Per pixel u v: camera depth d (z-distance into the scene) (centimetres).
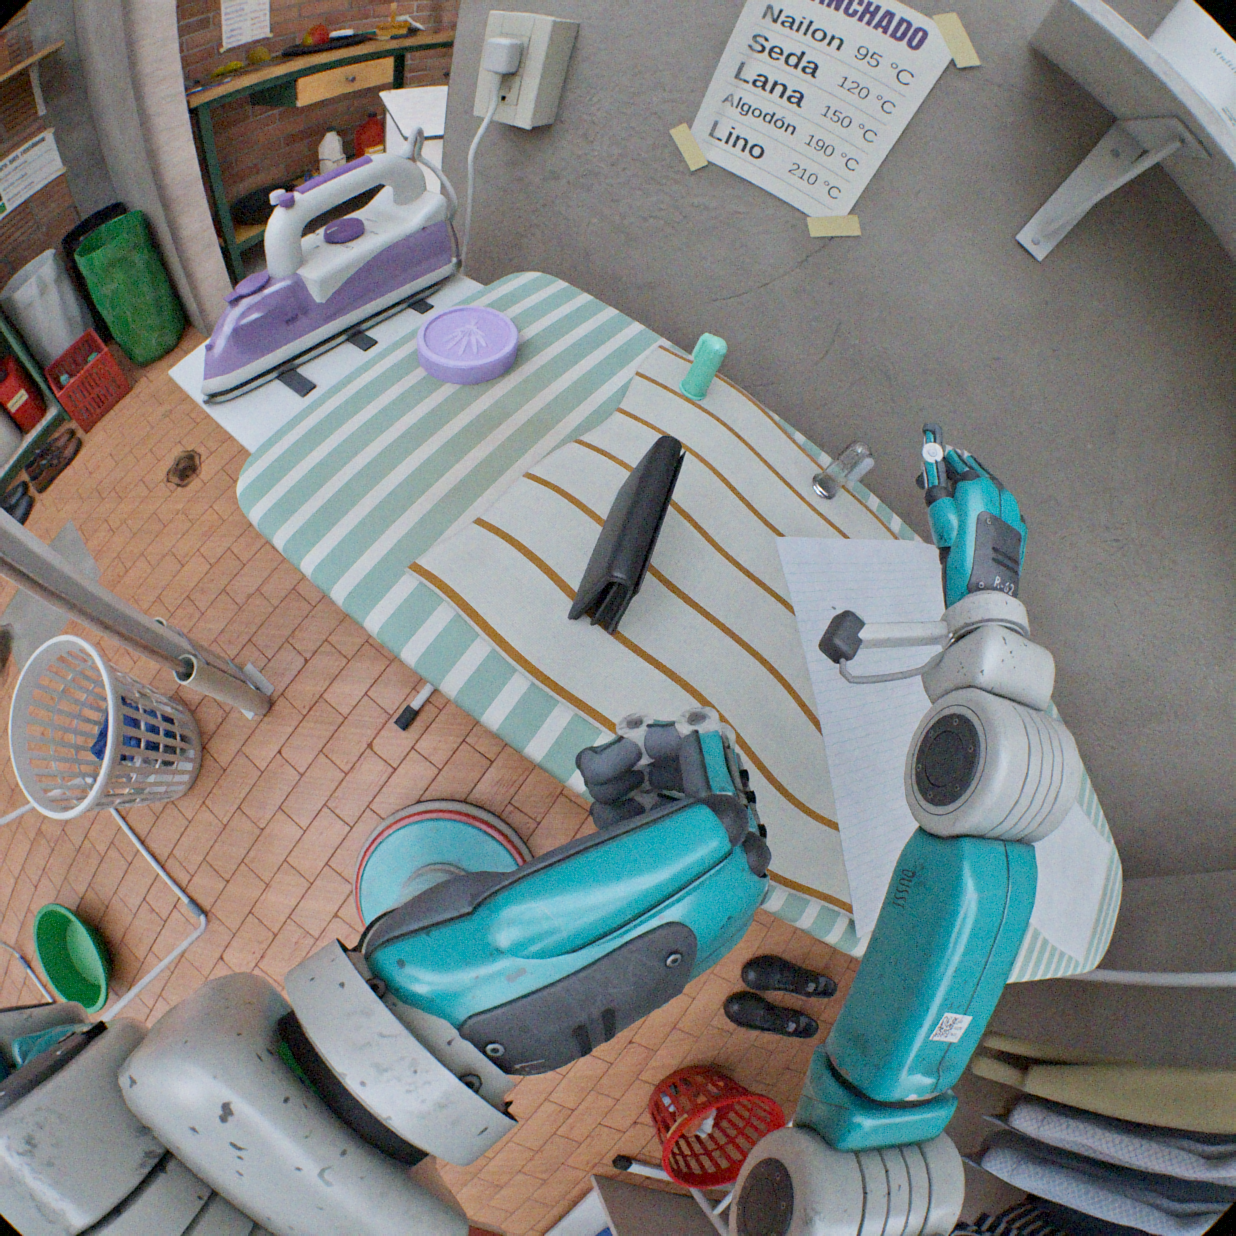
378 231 30.9
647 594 31.4
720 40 19.1
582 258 44.5
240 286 25.4
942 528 19.6
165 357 114.7
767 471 37.8
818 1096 12.6
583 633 29.5
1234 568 21.1
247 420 30.9
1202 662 28.9
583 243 42.8
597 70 25.1
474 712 27.0
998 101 12.9
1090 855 35.8
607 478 33.6
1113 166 10.5
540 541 30.8
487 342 33.6
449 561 28.6
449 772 103.1
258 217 118.9
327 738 98.2
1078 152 11.9
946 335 30.8
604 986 6.0
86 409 93.8
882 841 29.8
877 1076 11.1
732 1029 96.1
